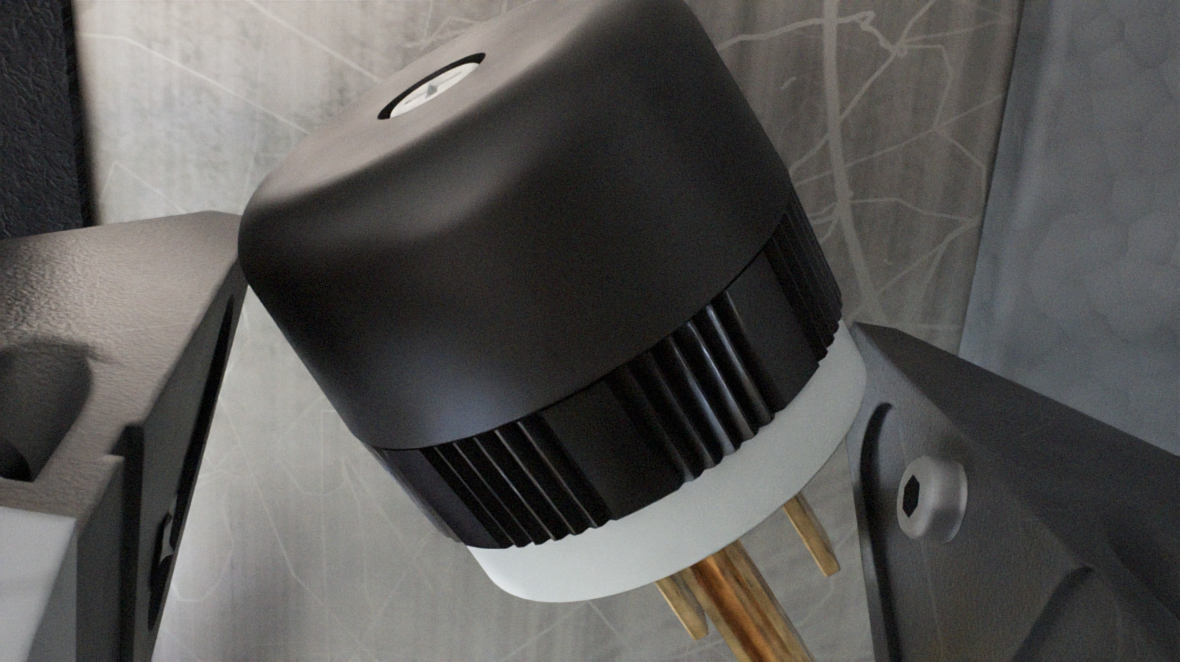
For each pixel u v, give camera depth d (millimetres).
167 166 144
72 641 65
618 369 98
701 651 170
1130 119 137
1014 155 141
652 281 96
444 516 108
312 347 103
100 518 67
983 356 147
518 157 92
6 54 136
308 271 97
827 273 111
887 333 130
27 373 82
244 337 152
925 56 144
